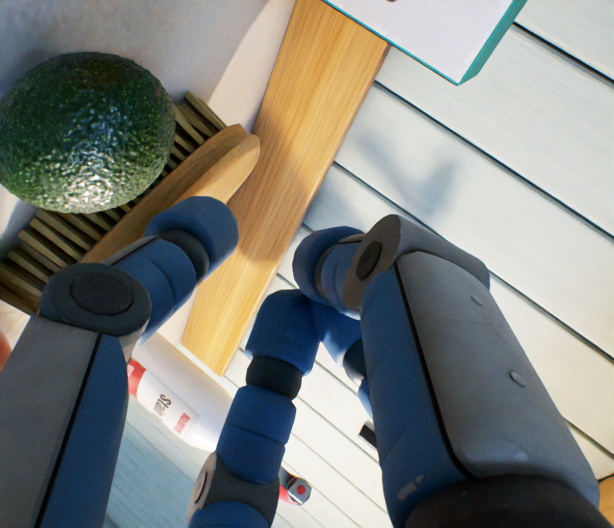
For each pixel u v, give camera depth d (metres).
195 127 0.324
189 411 0.450
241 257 0.558
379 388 0.061
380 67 0.376
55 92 0.179
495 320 0.067
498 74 0.340
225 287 0.603
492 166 0.373
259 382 0.139
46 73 0.184
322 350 0.591
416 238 0.081
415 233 0.082
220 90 0.366
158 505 1.237
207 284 0.620
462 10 0.204
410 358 0.059
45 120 0.179
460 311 0.064
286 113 0.429
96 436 0.071
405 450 0.051
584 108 0.323
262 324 0.149
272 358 0.142
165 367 0.464
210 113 0.327
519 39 0.323
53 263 0.281
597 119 0.322
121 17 0.242
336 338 0.141
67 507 0.061
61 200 0.202
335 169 0.452
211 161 0.303
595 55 0.306
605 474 0.457
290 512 0.854
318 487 0.759
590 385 0.420
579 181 0.346
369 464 0.654
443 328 0.060
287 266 0.551
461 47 0.211
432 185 0.408
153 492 1.208
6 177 0.201
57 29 0.215
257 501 0.125
